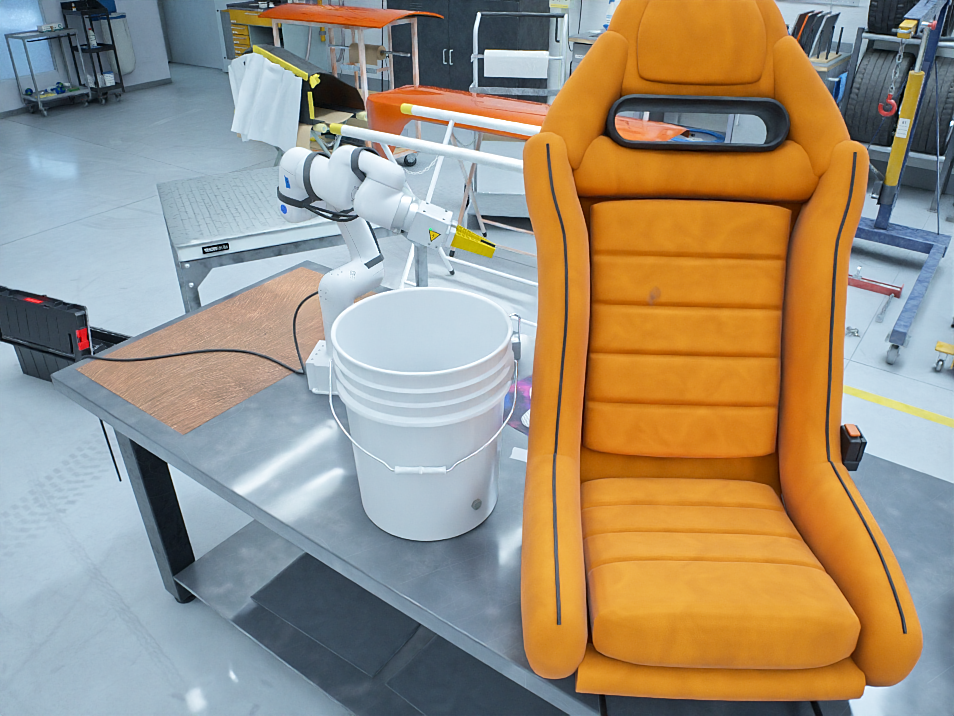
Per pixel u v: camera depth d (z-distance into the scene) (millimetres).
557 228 1179
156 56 8672
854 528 1051
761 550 1079
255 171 3154
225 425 1633
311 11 5240
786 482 1242
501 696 1760
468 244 1480
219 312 2088
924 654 1120
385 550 1316
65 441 2836
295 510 1403
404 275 3737
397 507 1298
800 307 1193
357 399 1210
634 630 944
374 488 1306
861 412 3009
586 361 1314
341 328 1283
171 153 6244
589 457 1341
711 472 1331
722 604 944
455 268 4207
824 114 1180
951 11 4456
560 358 1186
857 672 968
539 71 4397
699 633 933
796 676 967
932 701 1050
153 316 3717
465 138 6594
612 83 1197
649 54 1180
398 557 1302
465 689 1775
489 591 1237
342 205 1497
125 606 2158
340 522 1376
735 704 1054
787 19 5568
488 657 1152
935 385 3181
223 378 1794
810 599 955
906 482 1468
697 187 1219
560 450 1196
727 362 1240
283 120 4675
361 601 2005
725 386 1242
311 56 7493
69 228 4769
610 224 1235
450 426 1199
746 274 1229
